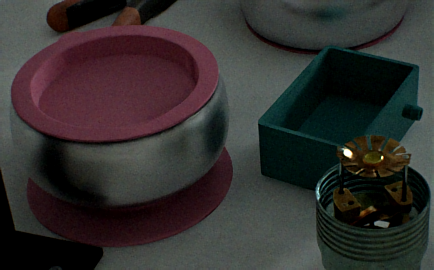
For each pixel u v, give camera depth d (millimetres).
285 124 639
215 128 580
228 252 576
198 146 570
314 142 591
